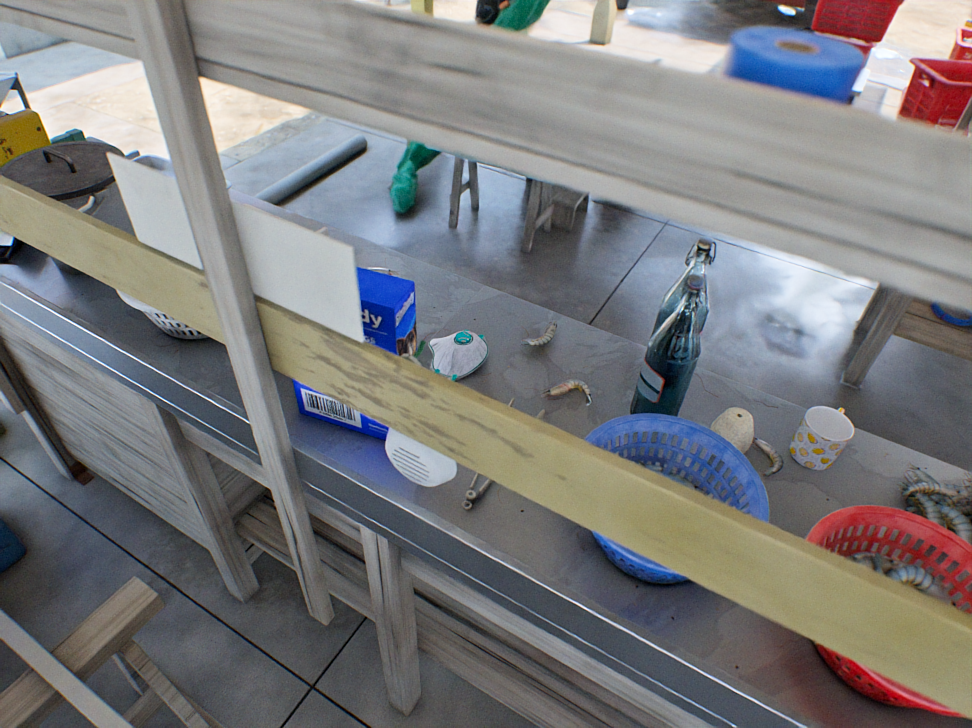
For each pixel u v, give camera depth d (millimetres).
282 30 547
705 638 901
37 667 1024
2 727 983
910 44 6141
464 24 462
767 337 2742
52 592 1789
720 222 445
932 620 550
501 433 716
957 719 828
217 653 1687
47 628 1714
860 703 841
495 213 3421
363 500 996
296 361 860
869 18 4470
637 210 3503
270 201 3332
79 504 2005
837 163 385
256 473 1243
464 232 3269
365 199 3481
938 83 3482
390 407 804
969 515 1057
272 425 954
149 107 4306
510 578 896
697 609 932
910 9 7201
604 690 1370
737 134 406
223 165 3717
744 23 6400
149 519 1977
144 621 1151
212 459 1466
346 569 1555
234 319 821
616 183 469
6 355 1726
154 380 1166
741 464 986
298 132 4083
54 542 1904
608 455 662
